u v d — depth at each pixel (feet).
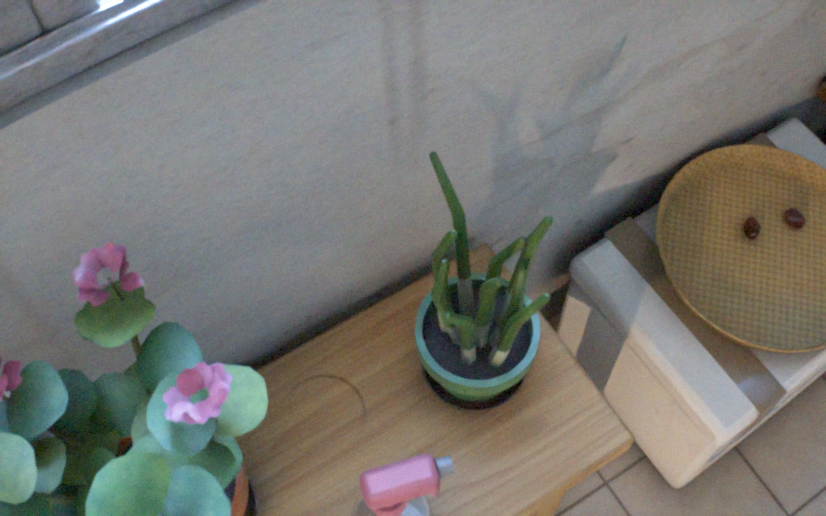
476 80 2.533
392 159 2.609
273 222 2.515
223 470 1.988
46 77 1.721
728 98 3.664
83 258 1.966
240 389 2.033
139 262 2.304
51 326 2.291
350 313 3.231
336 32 2.057
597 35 2.703
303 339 3.181
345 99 2.271
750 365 3.480
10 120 1.714
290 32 1.972
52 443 2.034
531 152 3.055
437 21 2.231
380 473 2.193
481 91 2.591
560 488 2.799
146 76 1.828
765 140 4.052
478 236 3.332
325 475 2.833
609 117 3.180
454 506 2.774
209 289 2.592
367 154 2.517
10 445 1.827
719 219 3.819
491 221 3.296
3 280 2.045
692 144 3.829
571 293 3.958
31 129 1.751
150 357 2.166
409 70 2.325
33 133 1.763
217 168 2.195
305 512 2.772
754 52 3.454
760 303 3.606
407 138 2.567
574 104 2.961
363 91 2.286
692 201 3.869
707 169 3.926
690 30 3.011
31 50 1.674
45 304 2.207
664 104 3.355
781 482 4.076
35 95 1.745
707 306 3.605
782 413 4.254
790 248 3.737
